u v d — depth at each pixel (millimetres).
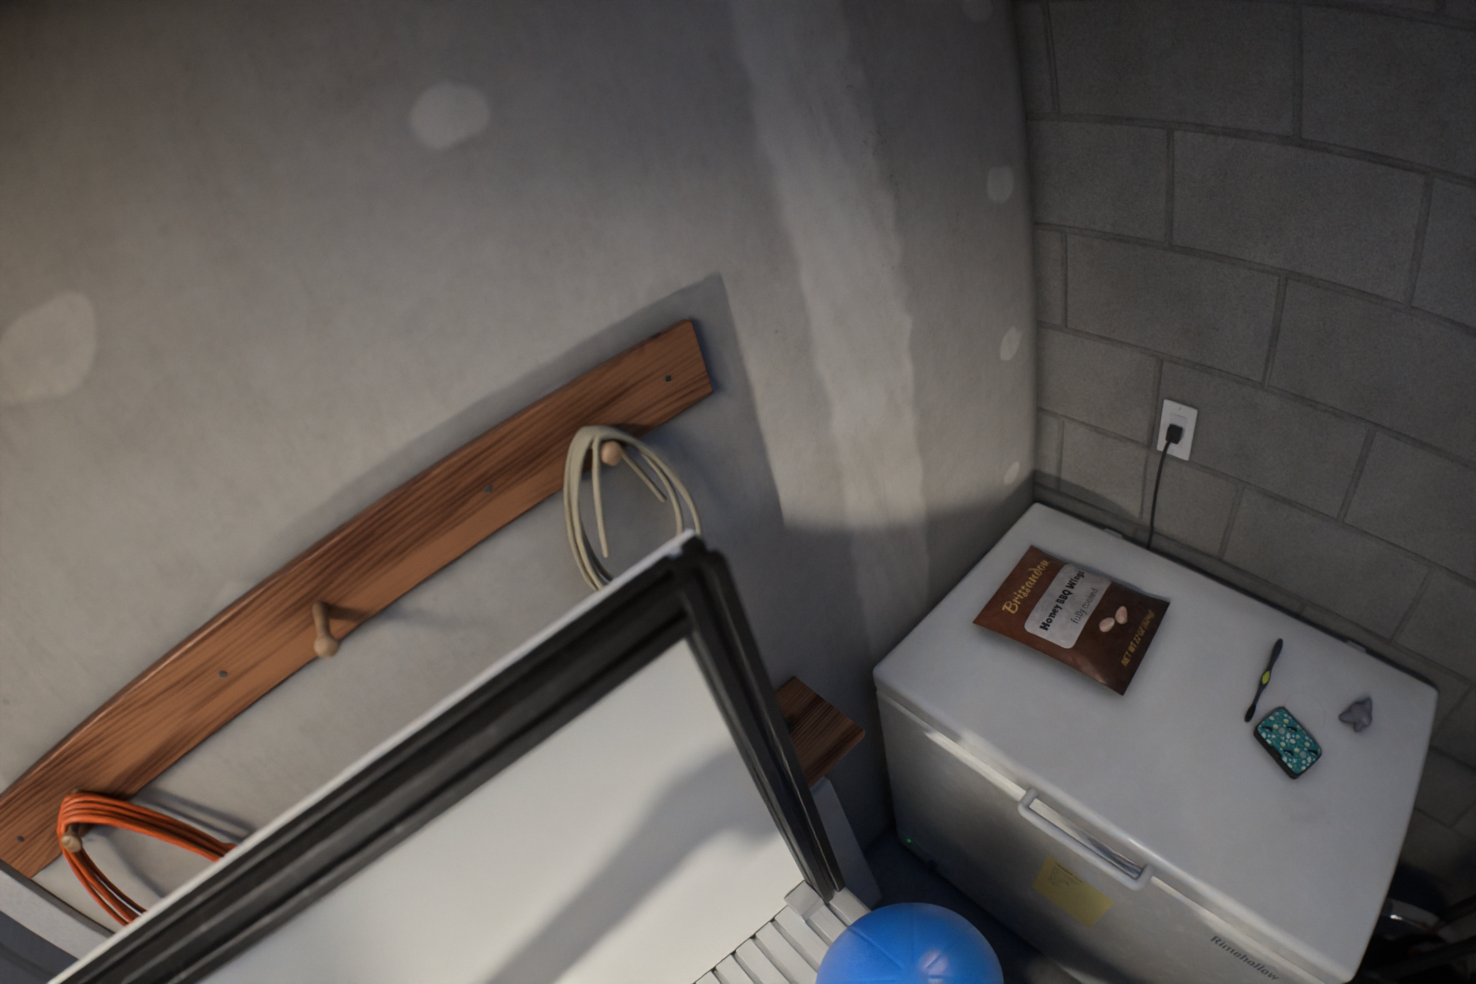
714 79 592
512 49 460
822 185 733
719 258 682
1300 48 536
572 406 613
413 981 427
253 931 277
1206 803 735
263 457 451
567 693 390
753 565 893
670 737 515
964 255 960
